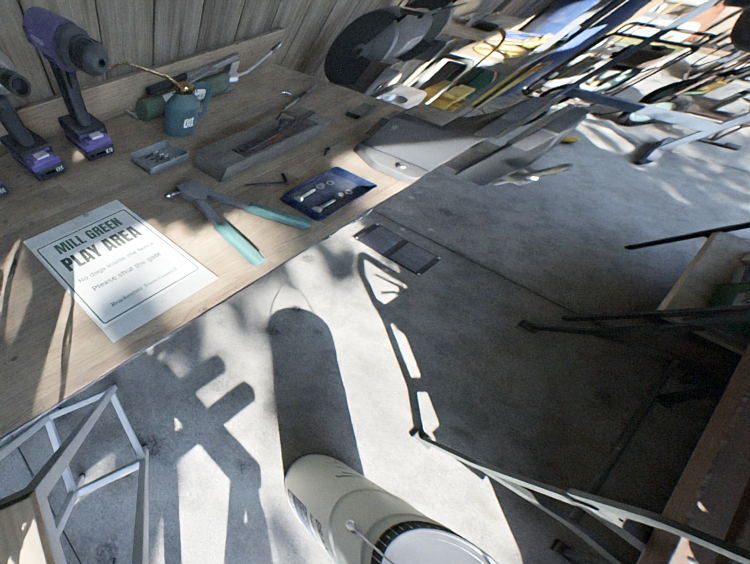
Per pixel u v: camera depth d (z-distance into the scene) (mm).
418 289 1269
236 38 644
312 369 1091
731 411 647
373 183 455
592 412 982
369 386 1050
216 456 944
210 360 1121
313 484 799
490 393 1025
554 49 1458
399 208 1548
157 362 1123
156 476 919
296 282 1308
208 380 1080
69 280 388
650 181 1606
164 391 1063
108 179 510
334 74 744
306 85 684
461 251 1377
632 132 1866
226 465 930
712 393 878
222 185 492
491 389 1032
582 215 1481
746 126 1634
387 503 655
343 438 962
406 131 456
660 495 856
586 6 1621
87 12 437
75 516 870
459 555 548
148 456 895
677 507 564
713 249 1088
